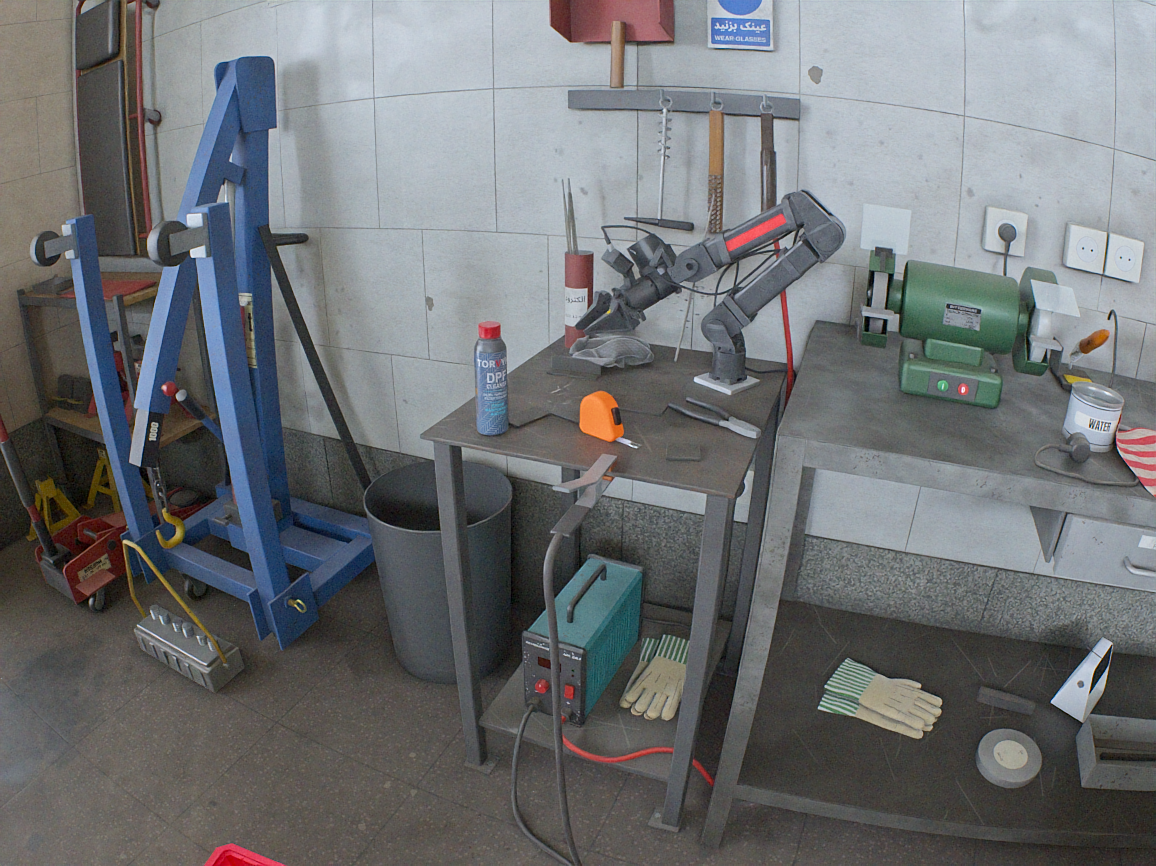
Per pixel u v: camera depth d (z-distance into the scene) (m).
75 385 2.294
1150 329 1.103
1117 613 1.316
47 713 1.496
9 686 1.556
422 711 1.658
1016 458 0.837
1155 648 1.287
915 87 1.164
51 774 1.313
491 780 1.464
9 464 1.703
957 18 1.068
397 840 1.302
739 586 1.657
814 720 1.313
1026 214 1.127
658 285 1.321
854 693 1.338
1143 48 0.898
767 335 1.488
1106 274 1.086
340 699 1.682
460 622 1.329
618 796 1.419
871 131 1.237
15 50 1.813
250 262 1.760
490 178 1.609
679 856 1.262
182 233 1.236
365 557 1.976
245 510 1.562
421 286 1.794
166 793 1.339
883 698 1.314
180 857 1.185
